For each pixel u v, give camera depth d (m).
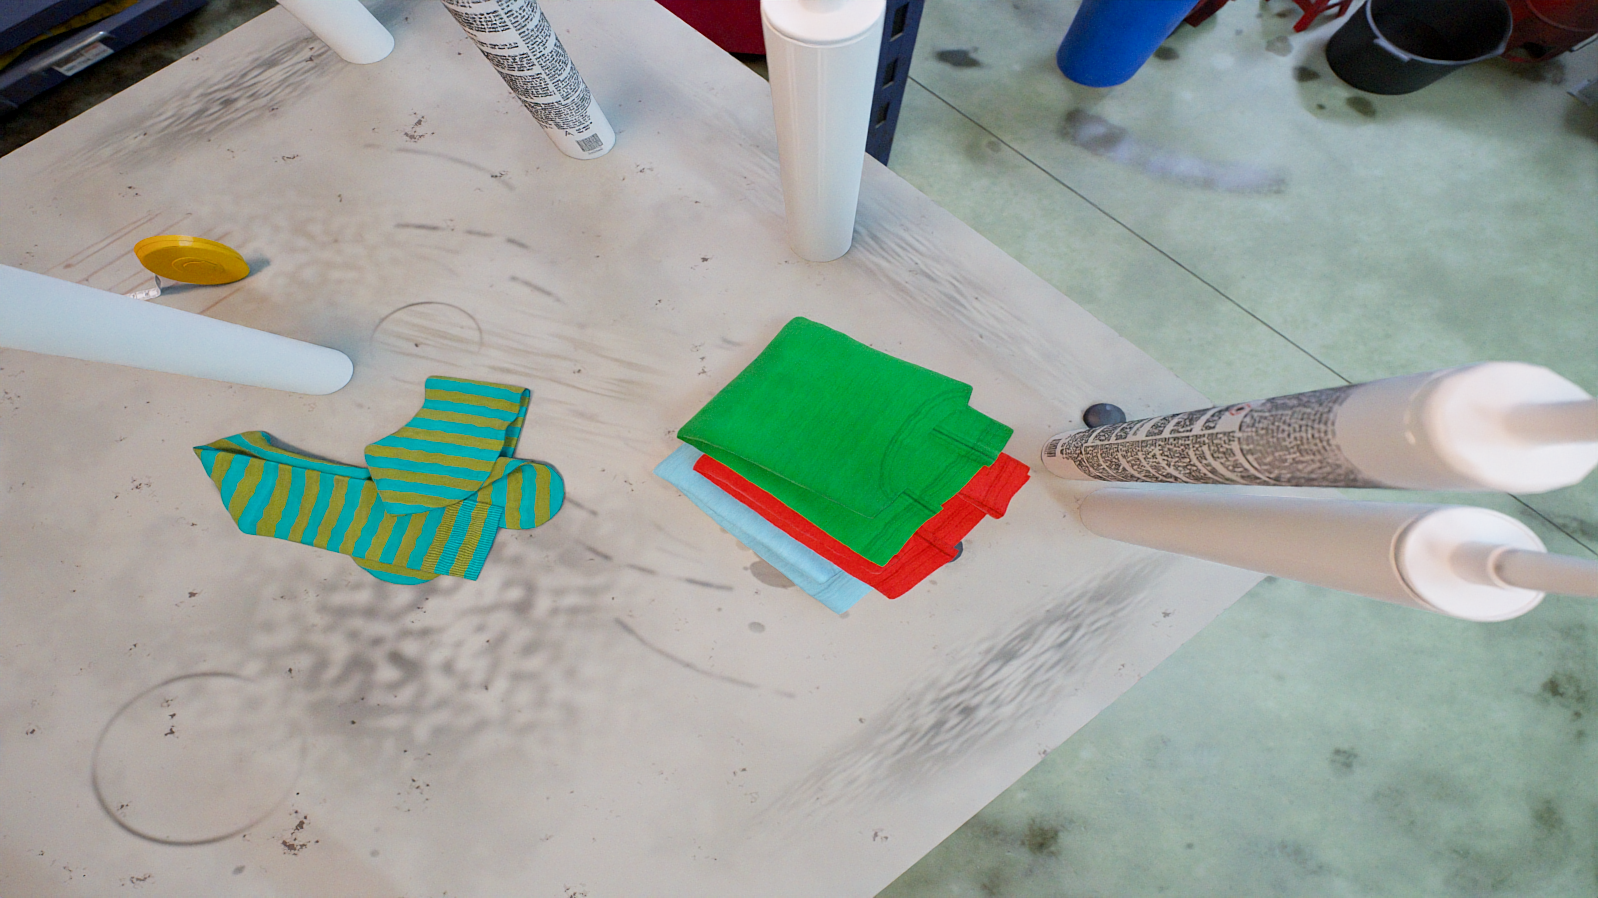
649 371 0.361
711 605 0.338
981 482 0.339
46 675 0.330
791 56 0.192
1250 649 1.208
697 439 0.317
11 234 0.375
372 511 0.341
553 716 0.328
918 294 0.371
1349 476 0.156
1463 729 1.184
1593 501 1.263
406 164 0.384
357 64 0.397
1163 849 1.145
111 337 0.239
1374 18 1.438
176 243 0.326
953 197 1.377
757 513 0.333
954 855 1.141
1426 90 1.430
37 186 0.381
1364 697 1.193
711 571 0.341
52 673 0.330
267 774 0.322
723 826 0.319
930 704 0.329
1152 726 1.183
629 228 0.377
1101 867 1.139
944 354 0.364
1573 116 1.420
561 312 0.368
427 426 0.343
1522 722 1.187
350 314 0.367
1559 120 1.418
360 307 0.368
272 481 0.340
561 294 0.370
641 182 0.383
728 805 0.320
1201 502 0.248
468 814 0.319
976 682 0.332
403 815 0.319
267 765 0.323
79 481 0.349
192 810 0.319
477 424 0.342
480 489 0.344
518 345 0.364
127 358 0.251
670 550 0.343
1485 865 1.142
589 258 0.374
